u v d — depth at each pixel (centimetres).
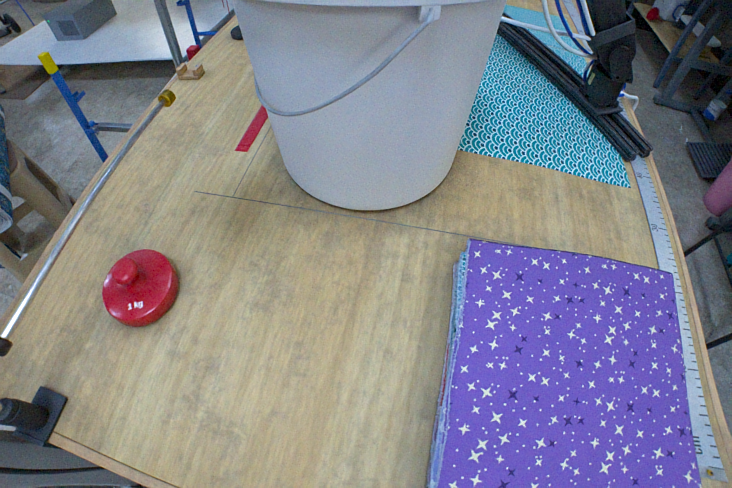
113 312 36.1
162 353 36.2
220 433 32.0
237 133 54.8
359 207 44.7
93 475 43.8
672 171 165.6
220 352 36.5
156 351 36.3
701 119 186.5
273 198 47.6
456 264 42.1
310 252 43.2
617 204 47.5
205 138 54.4
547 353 32.4
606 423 28.3
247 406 33.6
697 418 30.9
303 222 45.5
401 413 33.4
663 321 32.8
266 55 30.5
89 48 195.1
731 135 186.9
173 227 45.2
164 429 31.8
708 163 161.7
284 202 47.3
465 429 29.4
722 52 209.9
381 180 40.4
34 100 205.9
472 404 30.6
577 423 28.5
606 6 42.0
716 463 28.6
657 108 197.7
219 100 59.7
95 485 47.1
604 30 44.8
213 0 221.8
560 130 55.8
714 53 216.9
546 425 28.6
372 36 25.7
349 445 31.8
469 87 34.4
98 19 209.7
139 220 45.8
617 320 33.4
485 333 34.3
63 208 125.4
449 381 32.2
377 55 27.2
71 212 46.7
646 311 33.5
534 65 66.4
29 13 301.6
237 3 28.2
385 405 33.9
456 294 39.8
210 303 39.5
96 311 38.5
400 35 25.8
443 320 38.6
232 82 62.7
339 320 38.7
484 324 34.8
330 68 28.6
